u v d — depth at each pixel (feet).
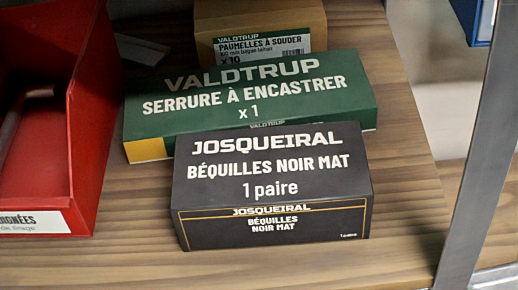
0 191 2.065
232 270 1.795
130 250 1.872
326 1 2.703
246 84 2.183
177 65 2.475
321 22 2.291
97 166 2.020
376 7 2.645
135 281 1.792
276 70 2.222
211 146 1.854
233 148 1.841
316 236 1.805
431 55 3.005
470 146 1.294
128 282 1.791
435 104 3.248
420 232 1.825
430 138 3.436
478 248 1.586
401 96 2.243
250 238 1.803
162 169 2.095
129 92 2.211
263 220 1.741
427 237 1.810
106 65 2.181
